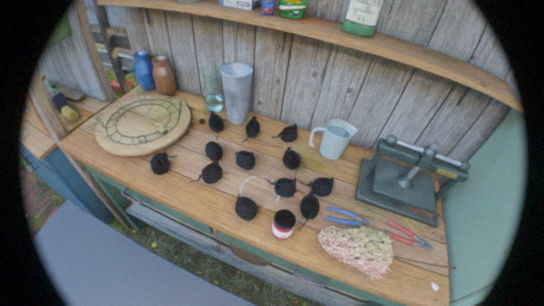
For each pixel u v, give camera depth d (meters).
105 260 0.640
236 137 0.974
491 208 0.608
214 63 1.001
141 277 0.625
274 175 0.850
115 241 0.686
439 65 0.548
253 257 1.106
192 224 0.855
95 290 0.575
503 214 0.544
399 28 0.651
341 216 0.757
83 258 0.630
